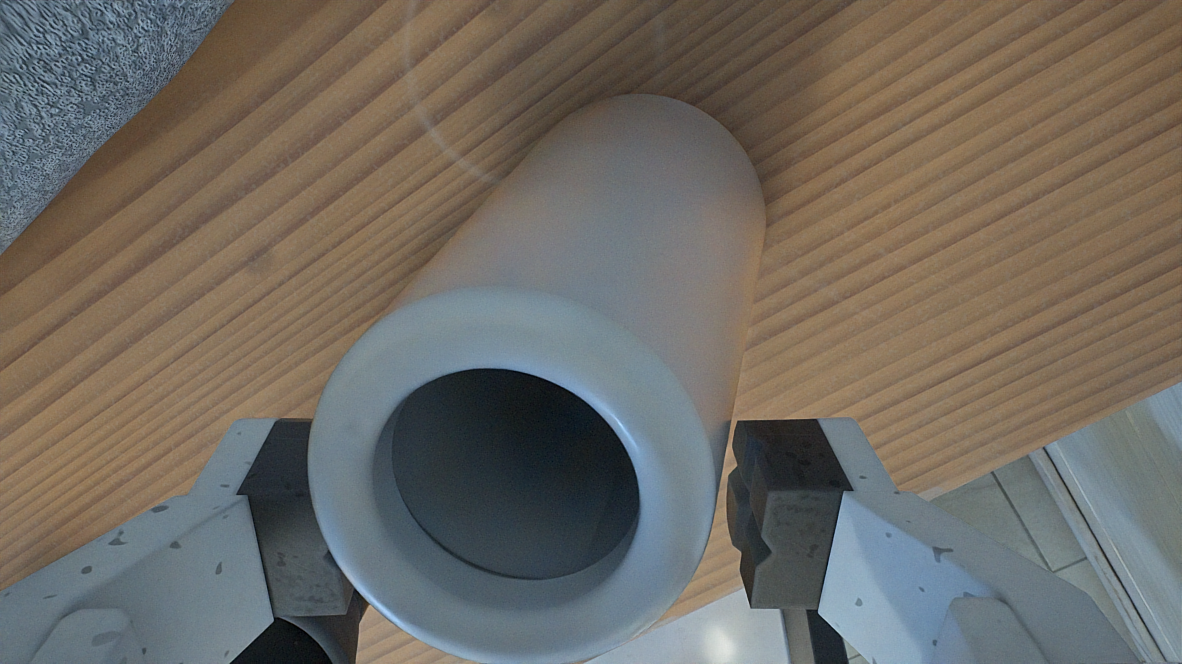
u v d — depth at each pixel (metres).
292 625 0.160
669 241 0.102
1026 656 0.068
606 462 0.125
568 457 0.128
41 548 0.282
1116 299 0.209
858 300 0.218
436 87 0.215
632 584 0.077
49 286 0.249
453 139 0.219
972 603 0.073
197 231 0.237
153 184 0.234
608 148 0.136
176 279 0.243
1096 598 1.212
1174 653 1.012
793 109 0.205
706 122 0.191
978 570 0.077
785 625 1.124
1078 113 0.197
